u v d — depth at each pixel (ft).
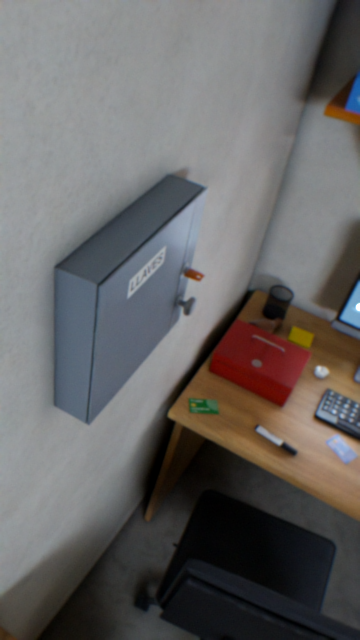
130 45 1.635
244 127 3.037
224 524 4.987
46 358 2.332
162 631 5.806
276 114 3.506
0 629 3.848
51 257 1.935
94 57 1.518
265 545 4.841
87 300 1.987
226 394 4.853
